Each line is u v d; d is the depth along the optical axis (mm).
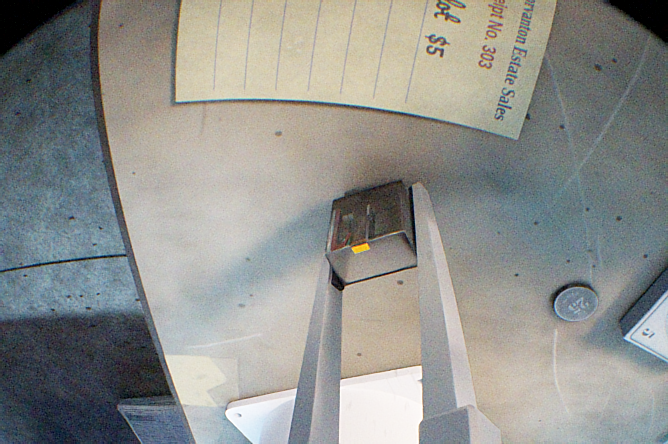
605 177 149
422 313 130
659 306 189
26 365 1474
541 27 93
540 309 221
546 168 154
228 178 172
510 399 284
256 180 173
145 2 86
